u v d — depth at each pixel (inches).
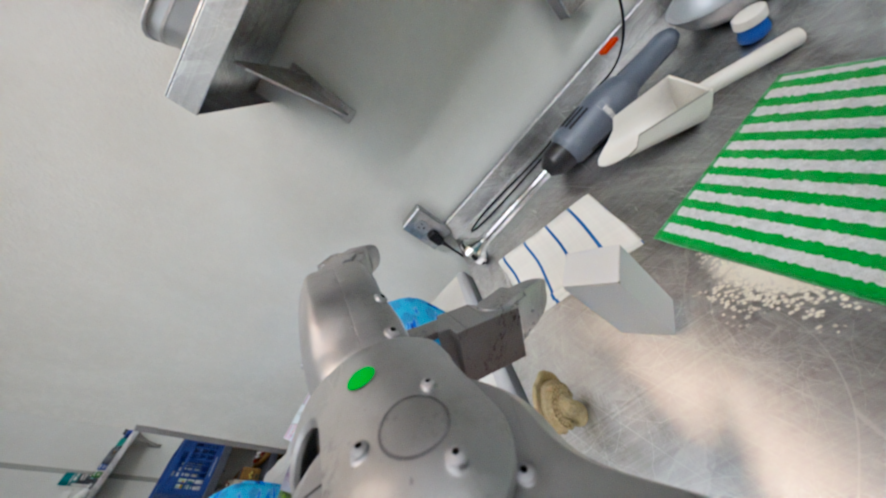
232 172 24.92
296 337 35.79
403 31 21.97
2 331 28.67
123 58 20.01
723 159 14.07
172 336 32.50
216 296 30.87
